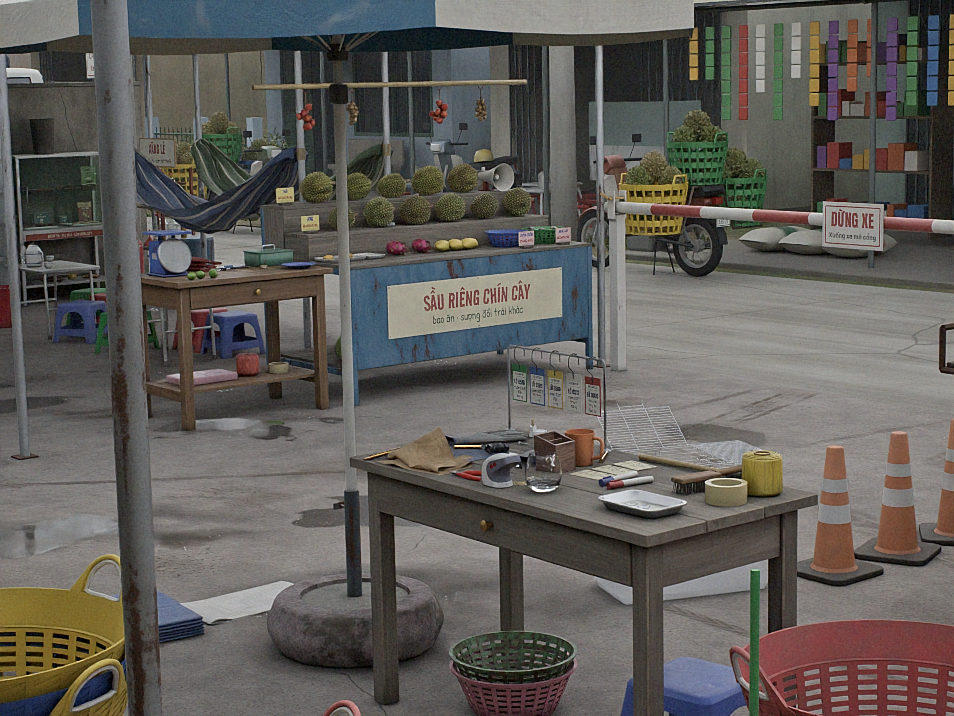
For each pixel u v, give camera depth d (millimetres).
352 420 5442
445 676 5239
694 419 9127
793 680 4059
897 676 5159
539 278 10452
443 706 4986
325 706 5005
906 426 8834
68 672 3634
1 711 3553
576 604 5934
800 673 4072
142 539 2502
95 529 7084
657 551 4092
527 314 10422
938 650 4085
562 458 4666
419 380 10506
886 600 5909
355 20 4203
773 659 4035
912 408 9308
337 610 5363
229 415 9502
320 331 9554
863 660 4120
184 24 4247
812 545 6622
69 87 15127
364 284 9655
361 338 9682
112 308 2451
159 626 5605
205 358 11536
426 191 10749
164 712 4983
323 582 5673
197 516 7266
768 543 4358
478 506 4541
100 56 2396
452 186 10934
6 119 8252
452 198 10585
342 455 8411
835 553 6173
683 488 4393
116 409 2474
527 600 5992
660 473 4650
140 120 15588
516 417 9280
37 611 4183
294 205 10120
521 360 11187
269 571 6416
